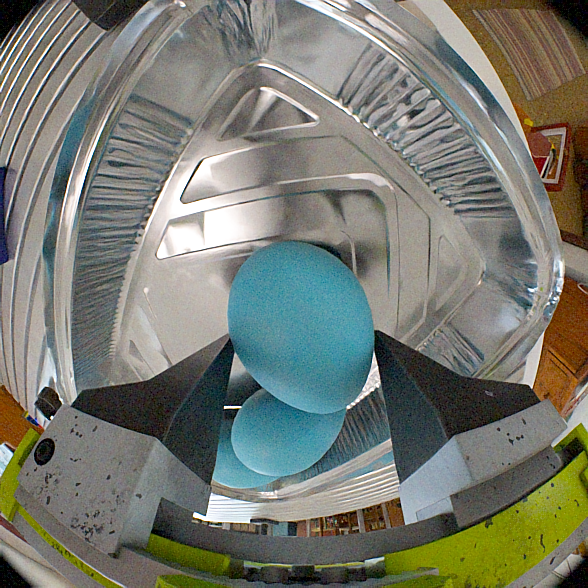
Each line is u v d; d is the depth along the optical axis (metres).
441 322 0.129
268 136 0.085
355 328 0.069
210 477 0.055
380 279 0.117
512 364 0.086
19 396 0.236
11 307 0.127
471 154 0.057
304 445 0.099
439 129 0.058
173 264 0.111
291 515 0.382
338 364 0.068
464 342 0.112
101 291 0.098
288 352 0.065
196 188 0.095
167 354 0.140
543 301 0.074
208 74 0.060
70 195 0.053
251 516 0.409
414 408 0.052
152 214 0.098
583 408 0.410
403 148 0.082
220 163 0.090
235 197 0.097
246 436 0.103
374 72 0.051
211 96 0.072
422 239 0.106
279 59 0.064
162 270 0.113
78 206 0.056
